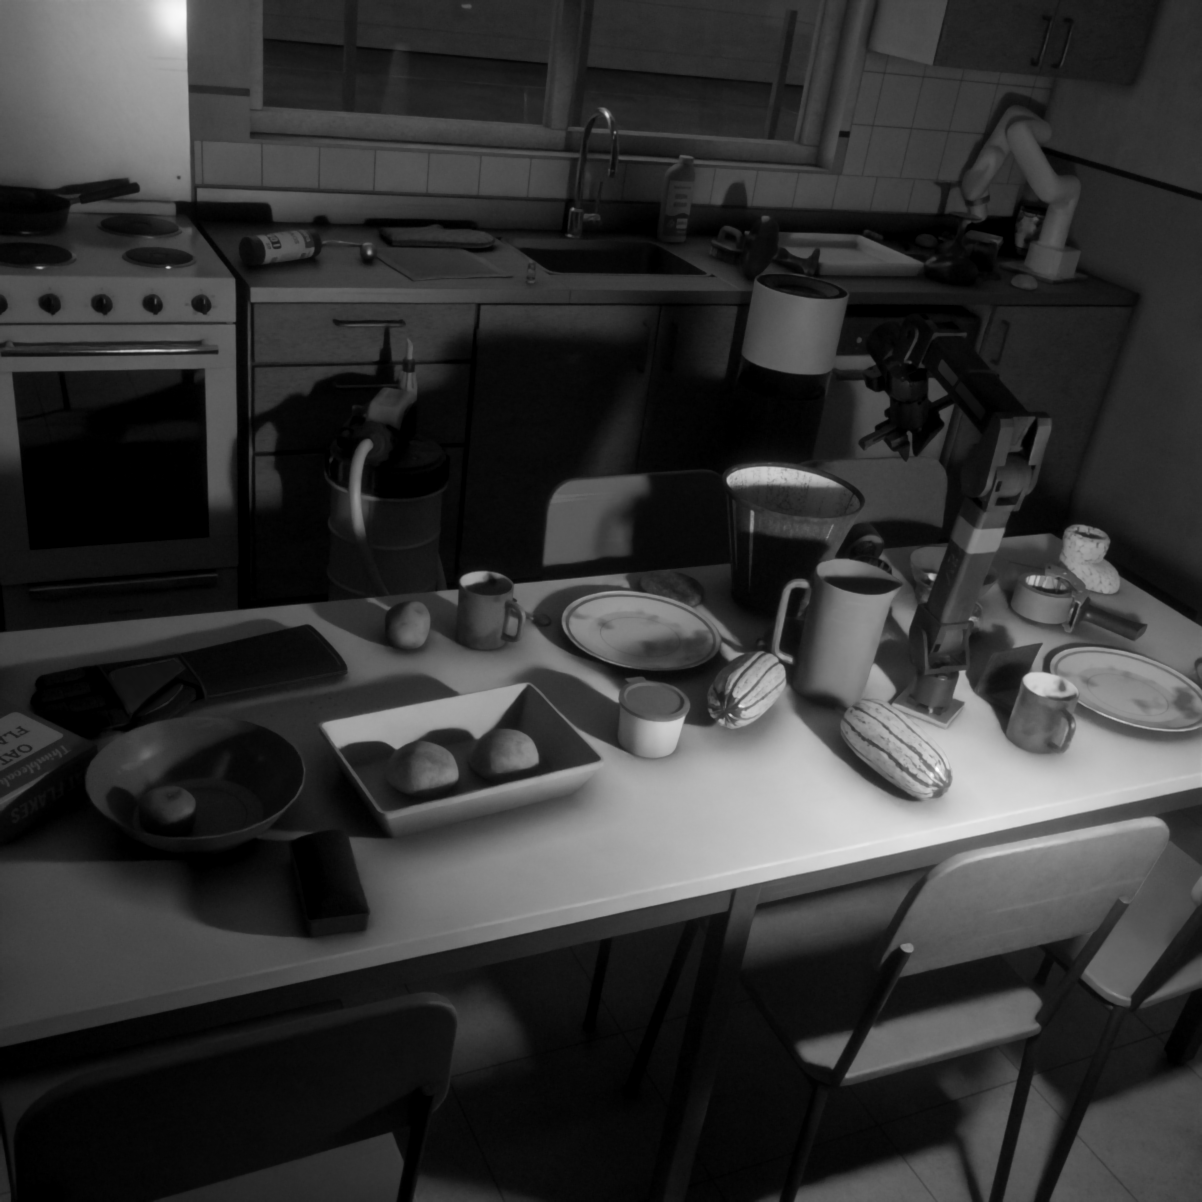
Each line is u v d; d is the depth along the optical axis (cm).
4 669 174.2
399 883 147.1
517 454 340.9
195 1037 161.7
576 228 370.3
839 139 404.1
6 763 146.8
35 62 304.6
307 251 312.9
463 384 324.2
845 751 182.9
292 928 138.8
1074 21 377.3
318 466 319.1
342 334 304.8
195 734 157.7
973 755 186.3
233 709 172.9
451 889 147.4
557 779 160.1
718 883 156.3
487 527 348.4
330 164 344.1
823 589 185.6
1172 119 388.0
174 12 311.3
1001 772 183.3
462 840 155.2
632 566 239.8
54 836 146.7
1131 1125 230.2
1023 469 175.2
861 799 173.1
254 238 301.3
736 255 379.7
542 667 192.4
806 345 326.5
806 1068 171.4
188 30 314.9
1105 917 169.1
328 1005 169.0
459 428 330.0
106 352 280.2
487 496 343.6
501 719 175.1
